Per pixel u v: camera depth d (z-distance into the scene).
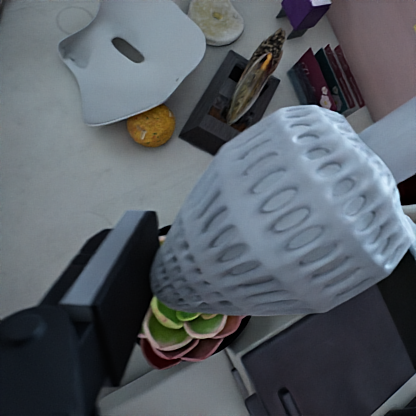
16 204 0.287
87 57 0.333
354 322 0.317
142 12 0.359
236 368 0.296
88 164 0.324
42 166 0.304
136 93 0.338
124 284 0.066
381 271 0.070
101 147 0.334
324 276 0.067
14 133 0.297
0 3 0.305
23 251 0.282
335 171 0.065
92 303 0.054
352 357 0.308
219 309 0.074
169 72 0.343
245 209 0.063
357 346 0.313
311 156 0.065
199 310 0.077
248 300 0.070
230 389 0.297
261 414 0.262
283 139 0.067
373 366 0.316
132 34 0.353
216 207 0.066
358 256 0.066
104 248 0.068
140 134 0.324
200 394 0.284
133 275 0.071
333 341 0.303
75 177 0.316
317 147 0.066
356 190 0.064
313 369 0.288
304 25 0.444
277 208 0.063
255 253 0.062
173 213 0.355
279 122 0.071
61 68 0.329
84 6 0.352
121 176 0.337
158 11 0.365
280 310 0.074
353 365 0.307
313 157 0.065
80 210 0.313
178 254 0.071
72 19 0.343
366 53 0.482
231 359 0.301
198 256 0.068
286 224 0.063
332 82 0.432
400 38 0.426
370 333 0.323
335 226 0.062
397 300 0.086
